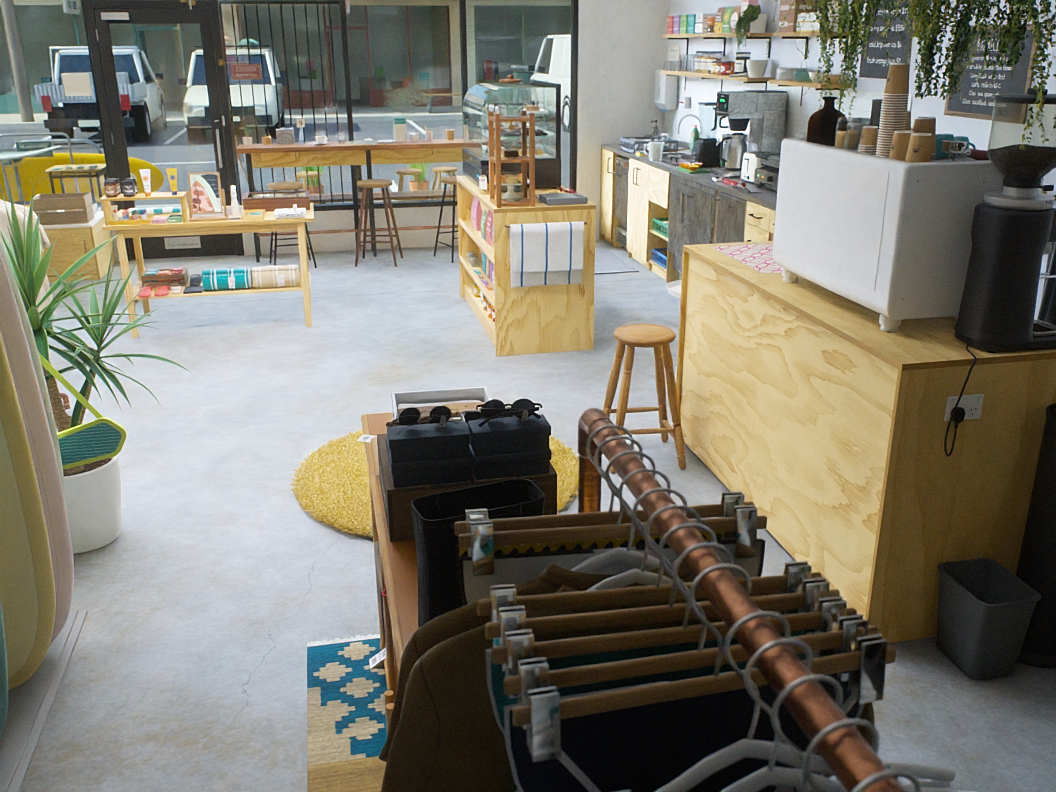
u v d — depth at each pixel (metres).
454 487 2.083
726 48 7.732
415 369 5.754
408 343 6.248
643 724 0.845
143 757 2.647
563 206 5.752
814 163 3.339
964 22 2.902
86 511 3.639
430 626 1.018
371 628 3.222
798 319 3.418
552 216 5.759
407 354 6.029
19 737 2.692
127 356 3.647
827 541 3.338
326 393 5.370
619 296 7.361
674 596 0.898
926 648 3.100
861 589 3.141
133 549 3.731
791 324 3.473
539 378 5.590
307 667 3.016
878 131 3.262
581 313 6.005
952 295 3.028
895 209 2.913
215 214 6.495
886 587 3.047
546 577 1.015
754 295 3.754
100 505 3.672
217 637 3.178
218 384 5.520
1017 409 2.920
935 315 3.040
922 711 2.811
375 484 2.373
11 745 2.662
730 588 0.747
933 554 3.042
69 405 5.159
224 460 4.519
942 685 2.923
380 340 6.314
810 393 3.375
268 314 6.928
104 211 6.082
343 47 8.423
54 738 2.721
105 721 2.788
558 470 4.294
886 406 2.916
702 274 4.253
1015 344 2.861
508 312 5.904
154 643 3.148
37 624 2.801
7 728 2.728
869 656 0.829
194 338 6.377
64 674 2.996
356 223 8.954
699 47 8.261
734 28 7.219
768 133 6.804
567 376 5.620
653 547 0.876
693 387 4.465
